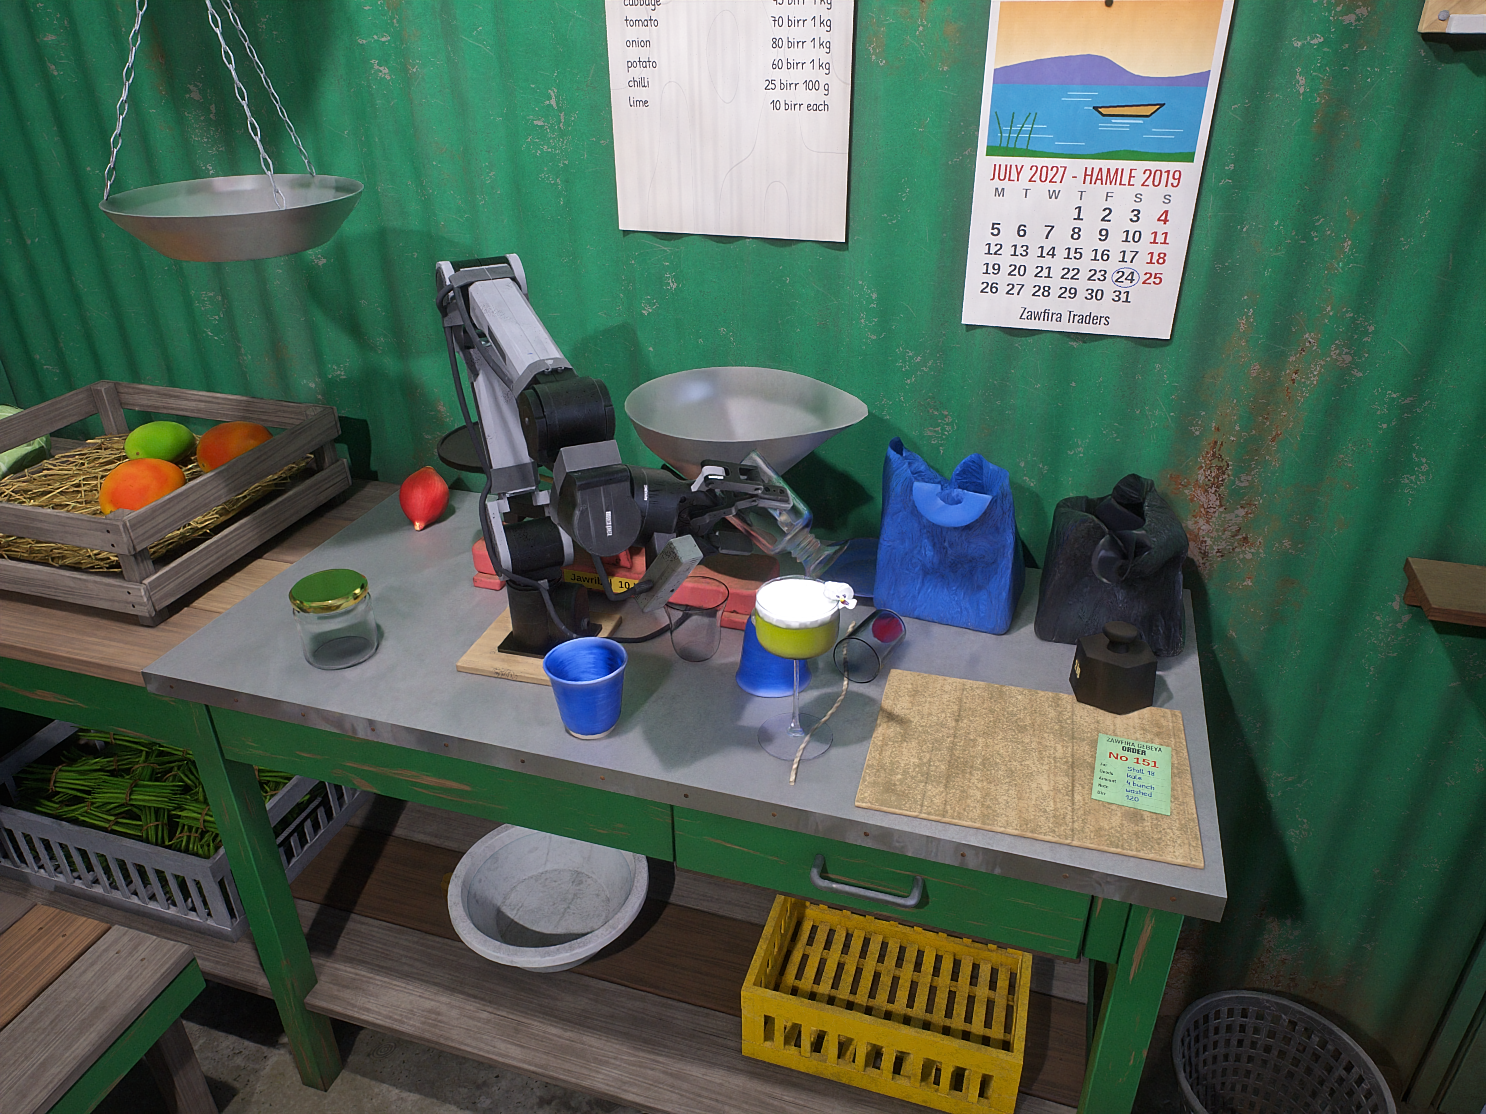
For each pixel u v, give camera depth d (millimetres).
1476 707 1315
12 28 1507
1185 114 1104
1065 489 1347
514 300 1022
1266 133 1101
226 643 1247
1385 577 1273
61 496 1447
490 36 1305
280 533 1503
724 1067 1408
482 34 1305
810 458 1430
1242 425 1236
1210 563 1325
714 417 1288
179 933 1619
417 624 1280
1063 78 1123
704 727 1096
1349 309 1146
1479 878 1421
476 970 1552
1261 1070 1443
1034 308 1243
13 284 1729
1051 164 1165
